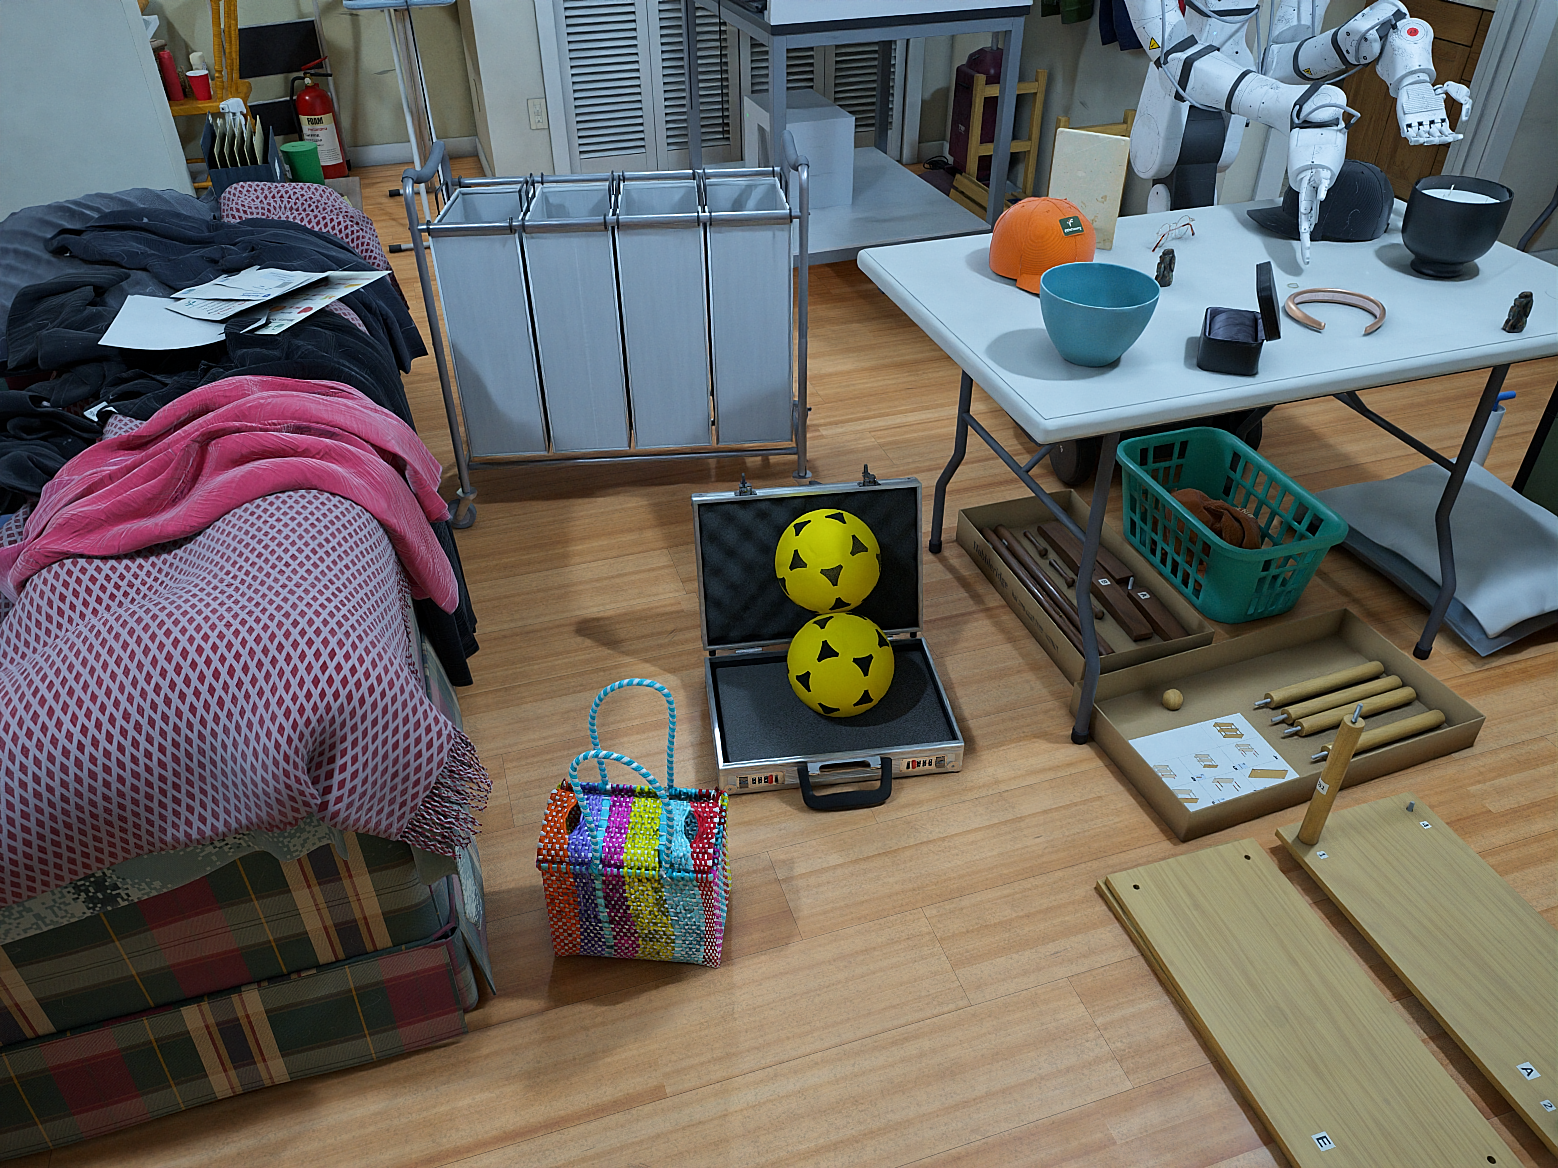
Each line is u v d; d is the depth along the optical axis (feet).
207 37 15.604
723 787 6.774
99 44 7.687
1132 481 8.953
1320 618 7.813
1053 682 7.626
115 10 7.618
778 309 8.382
